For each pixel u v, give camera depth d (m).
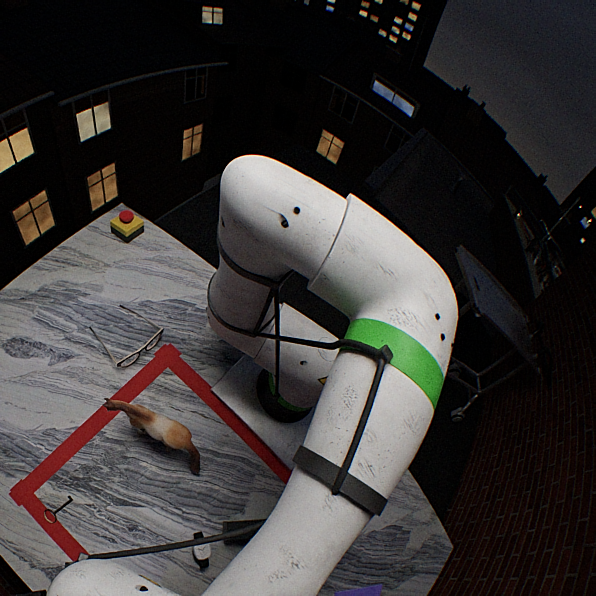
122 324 0.943
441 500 1.391
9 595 1.193
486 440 1.252
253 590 0.281
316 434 0.293
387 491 0.253
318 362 0.619
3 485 0.854
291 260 0.305
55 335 0.945
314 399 0.691
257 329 0.567
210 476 0.836
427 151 2.461
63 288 0.981
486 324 1.652
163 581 0.781
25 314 0.967
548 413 0.572
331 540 0.263
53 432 0.881
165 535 0.808
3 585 1.225
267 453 0.841
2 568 1.353
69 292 0.977
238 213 0.296
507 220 1.411
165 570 0.787
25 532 0.824
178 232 1.860
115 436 0.871
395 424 0.237
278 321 0.467
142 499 0.832
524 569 0.388
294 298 1.728
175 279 0.971
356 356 0.270
